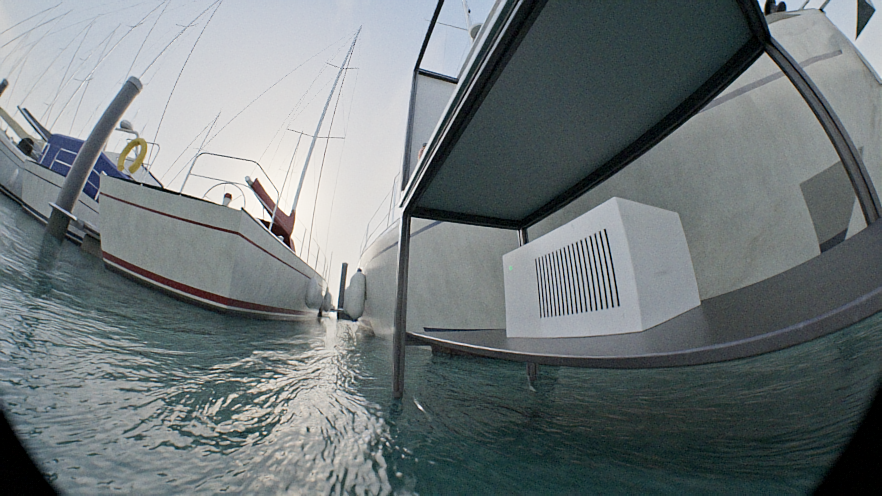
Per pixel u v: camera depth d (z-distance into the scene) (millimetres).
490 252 1554
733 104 680
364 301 3273
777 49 202
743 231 623
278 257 3134
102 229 1586
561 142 660
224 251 2135
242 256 2294
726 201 695
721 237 696
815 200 347
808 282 67
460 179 841
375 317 3087
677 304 268
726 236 680
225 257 2133
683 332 146
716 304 220
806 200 387
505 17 369
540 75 477
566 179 829
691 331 137
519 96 531
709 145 770
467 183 863
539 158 729
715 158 747
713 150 756
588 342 248
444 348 1838
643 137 598
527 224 1095
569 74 467
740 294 206
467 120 552
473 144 683
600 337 269
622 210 313
